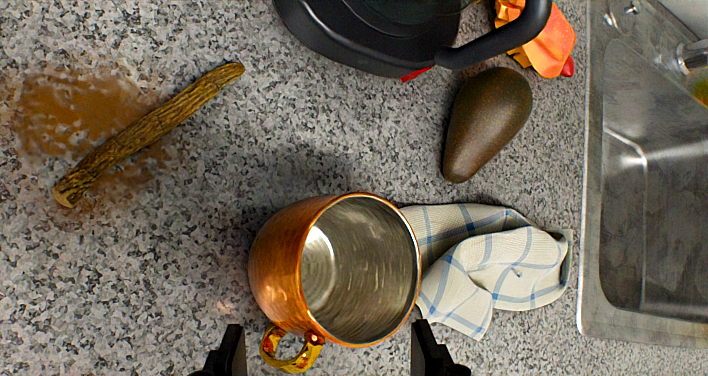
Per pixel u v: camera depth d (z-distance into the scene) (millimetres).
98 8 341
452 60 390
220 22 389
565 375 578
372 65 434
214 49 385
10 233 300
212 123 379
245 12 402
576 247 612
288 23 408
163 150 357
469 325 488
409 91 488
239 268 379
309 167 420
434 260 479
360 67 440
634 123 960
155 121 336
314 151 424
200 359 357
